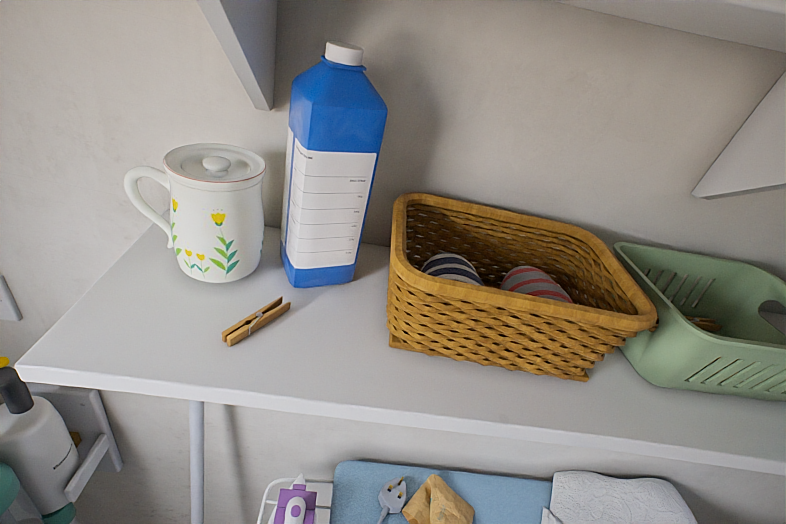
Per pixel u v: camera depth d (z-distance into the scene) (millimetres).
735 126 432
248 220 370
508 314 327
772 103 405
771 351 356
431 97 416
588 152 449
